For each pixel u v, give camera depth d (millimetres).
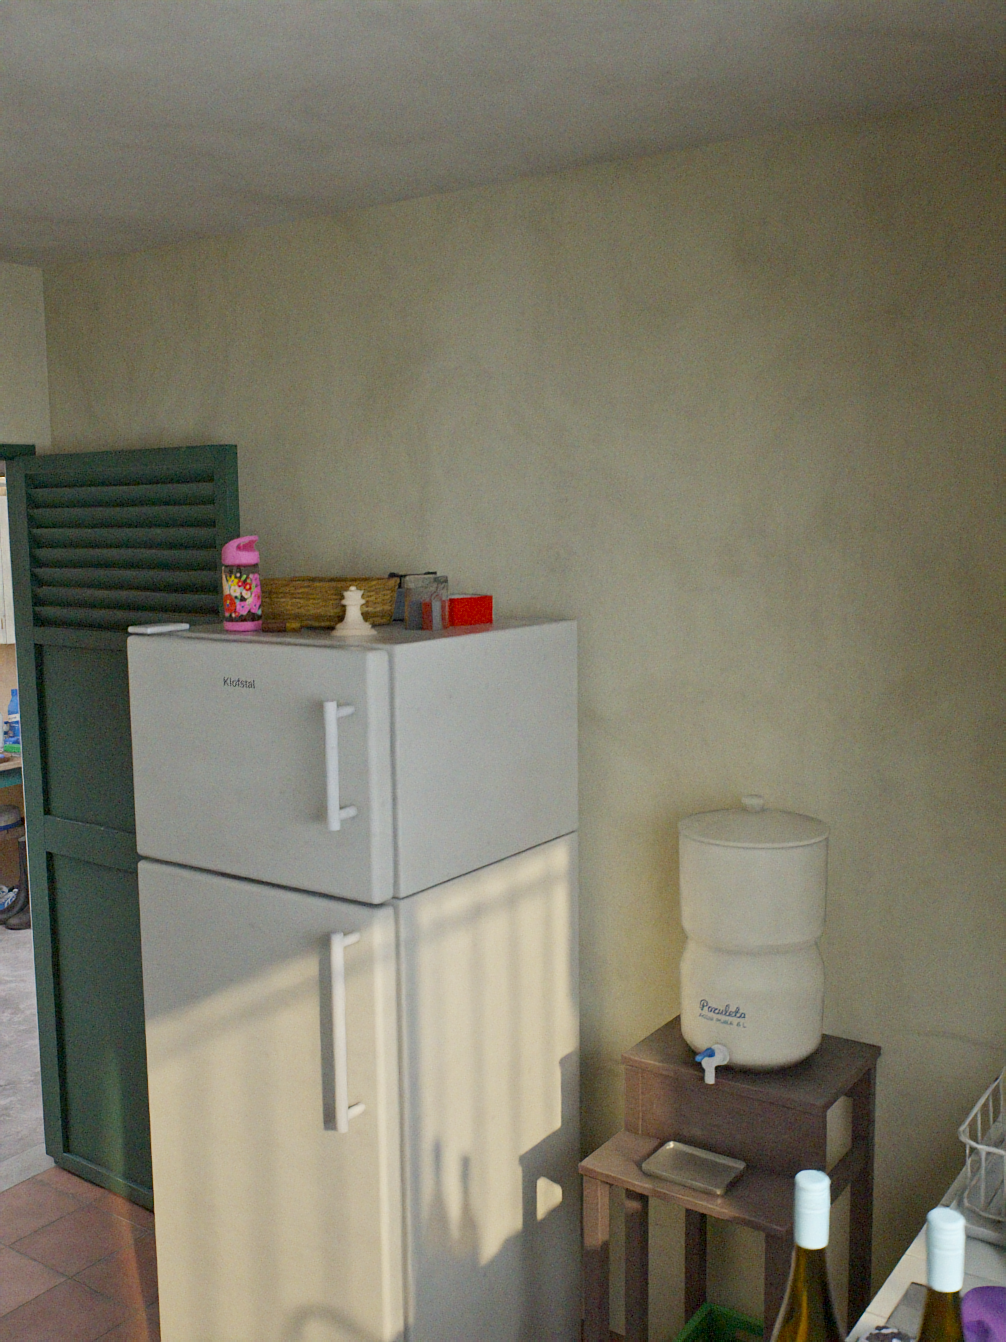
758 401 2417
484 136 2347
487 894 2426
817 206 2315
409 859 2228
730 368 2442
